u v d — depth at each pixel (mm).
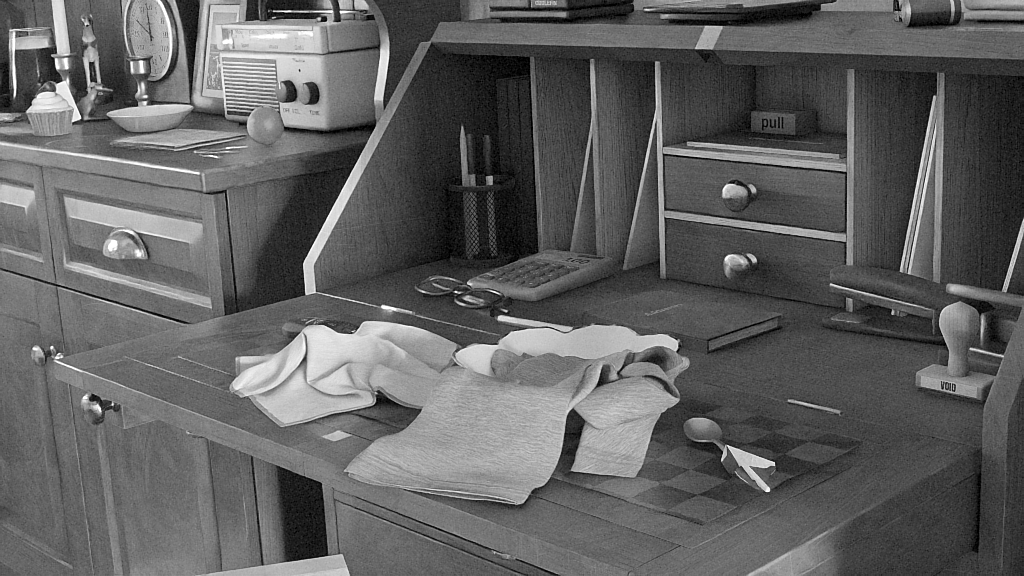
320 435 1158
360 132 2016
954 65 1229
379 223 1679
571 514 977
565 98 1722
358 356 1279
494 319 1473
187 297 1883
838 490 993
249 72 2104
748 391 1209
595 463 1046
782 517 953
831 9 1625
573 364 1190
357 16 2162
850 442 1077
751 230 1502
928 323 1379
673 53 1443
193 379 1322
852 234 1413
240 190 1809
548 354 1198
